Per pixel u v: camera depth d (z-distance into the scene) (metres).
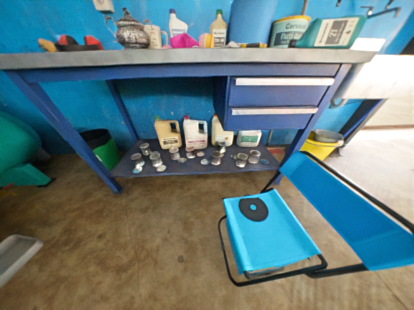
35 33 0.728
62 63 0.368
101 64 0.377
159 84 0.968
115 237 0.663
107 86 0.950
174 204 0.831
